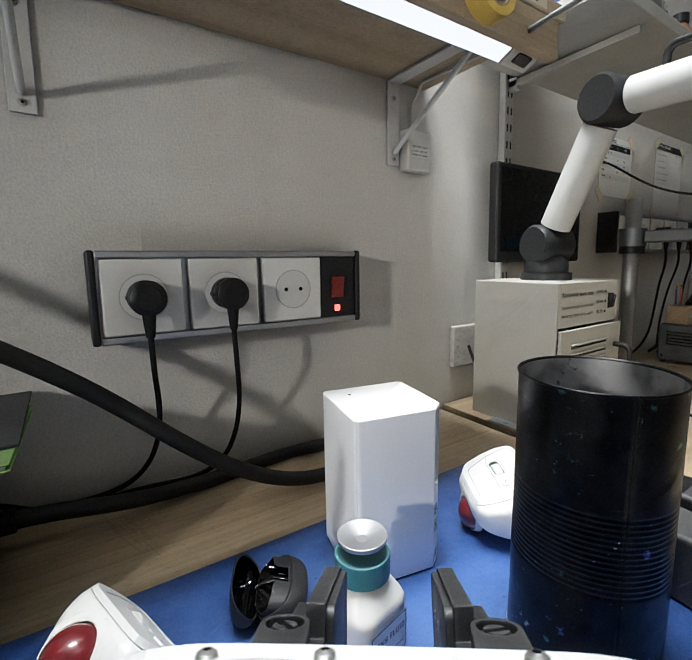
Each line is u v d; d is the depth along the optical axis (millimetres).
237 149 549
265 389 607
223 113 535
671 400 231
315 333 643
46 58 431
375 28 517
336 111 624
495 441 640
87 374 480
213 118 529
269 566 356
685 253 1418
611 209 1107
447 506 469
